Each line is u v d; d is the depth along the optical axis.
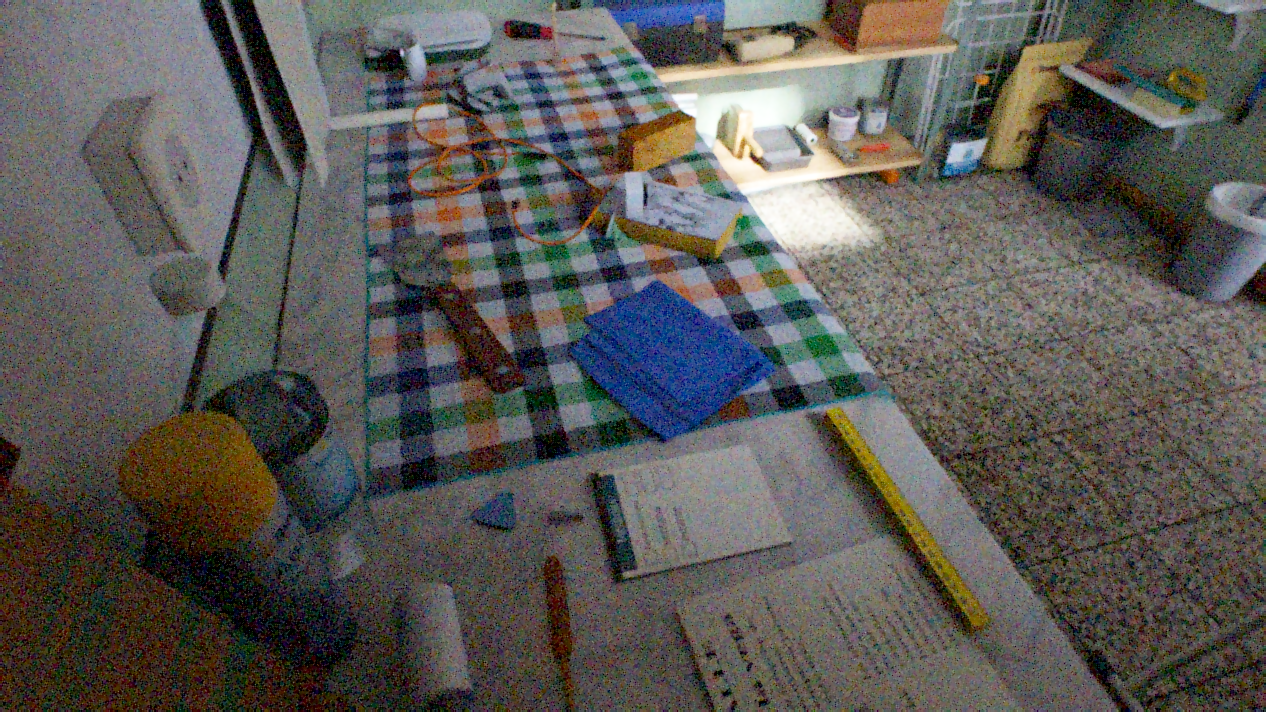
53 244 0.392
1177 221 2.469
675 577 0.564
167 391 0.494
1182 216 2.458
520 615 0.539
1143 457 1.773
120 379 0.436
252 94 0.853
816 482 0.634
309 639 0.469
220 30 0.773
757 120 2.792
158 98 0.490
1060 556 1.567
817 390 0.715
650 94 1.231
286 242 0.884
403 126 1.133
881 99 2.807
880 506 0.615
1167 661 1.298
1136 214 2.586
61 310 0.388
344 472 0.511
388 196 0.978
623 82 1.273
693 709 0.491
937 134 2.622
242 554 0.391
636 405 0.692
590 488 0.626
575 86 1.257
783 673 0.505
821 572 0.564
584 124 1.148
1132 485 1.709
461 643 0.496
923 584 0.557
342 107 1.185
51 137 0.409
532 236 0.911
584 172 1.034
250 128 0.818
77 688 0.275
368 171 1.027
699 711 0.490
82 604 0.291
